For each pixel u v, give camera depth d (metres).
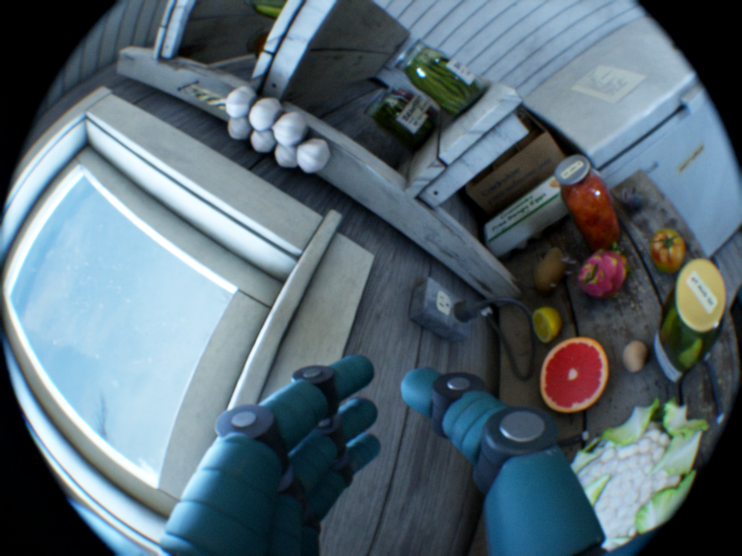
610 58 0.230
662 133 0.161
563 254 0.380
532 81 0.641
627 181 0.263
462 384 0.080
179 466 0.148
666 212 0.169
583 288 0.259
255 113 0.217
